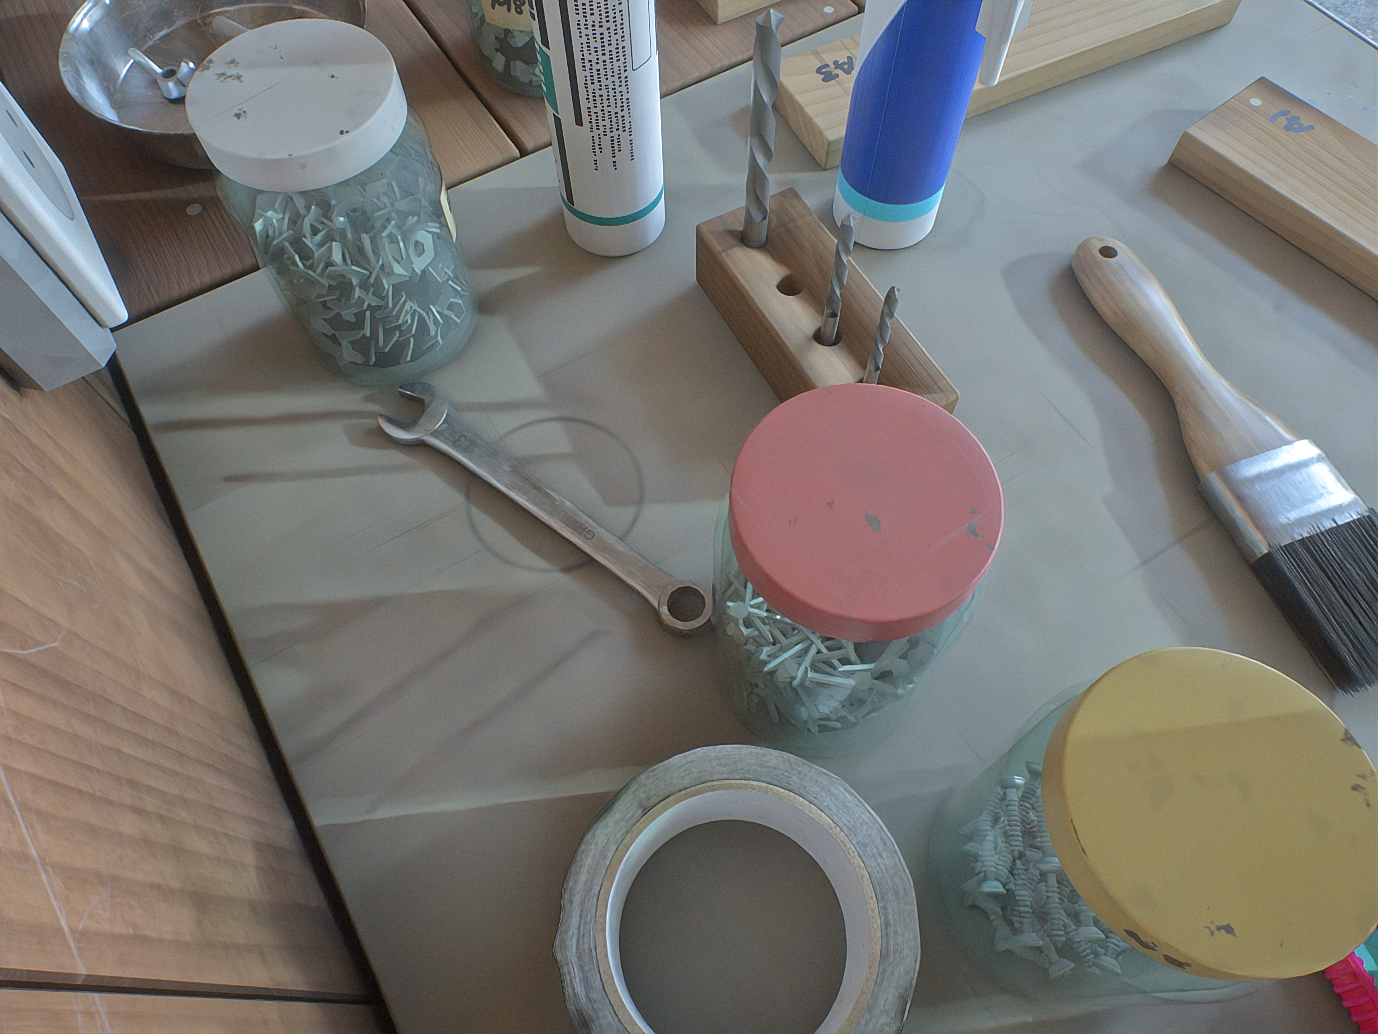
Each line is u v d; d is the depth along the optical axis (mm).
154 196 475
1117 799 210
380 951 313
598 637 363
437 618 367
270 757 350
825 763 340
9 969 150
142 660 278
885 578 237
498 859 326
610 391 417
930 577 237
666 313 437
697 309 438
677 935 314
